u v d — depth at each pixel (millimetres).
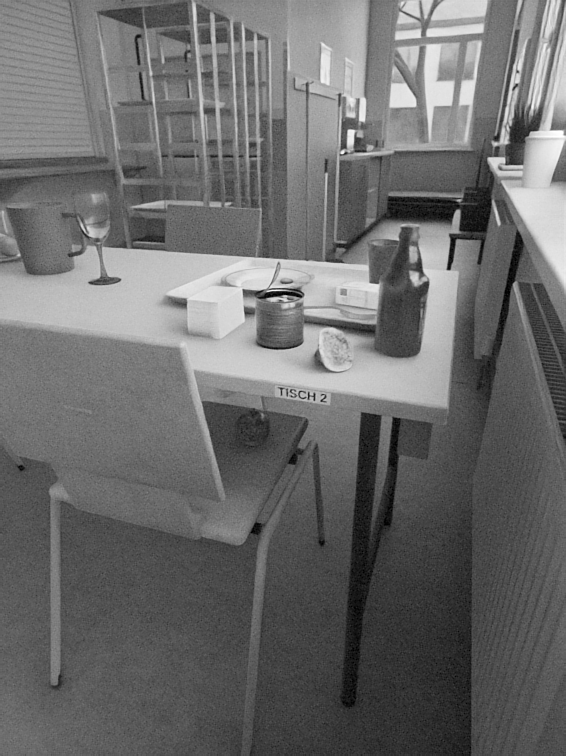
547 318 909
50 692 1008
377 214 6276
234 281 1024
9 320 589
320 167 3929
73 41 4284
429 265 4407
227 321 786
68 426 689
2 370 652
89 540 1388
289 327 718
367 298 886
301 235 3713
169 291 948
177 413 591
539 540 550
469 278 3979
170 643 1101
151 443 650
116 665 1057
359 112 5540
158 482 709
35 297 991
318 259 4260
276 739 924
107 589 1236
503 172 1920
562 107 1495
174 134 5040
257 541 1378
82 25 4277
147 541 1382
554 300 461
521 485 708
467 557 1320
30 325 577
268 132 3056
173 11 2238
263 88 4448
